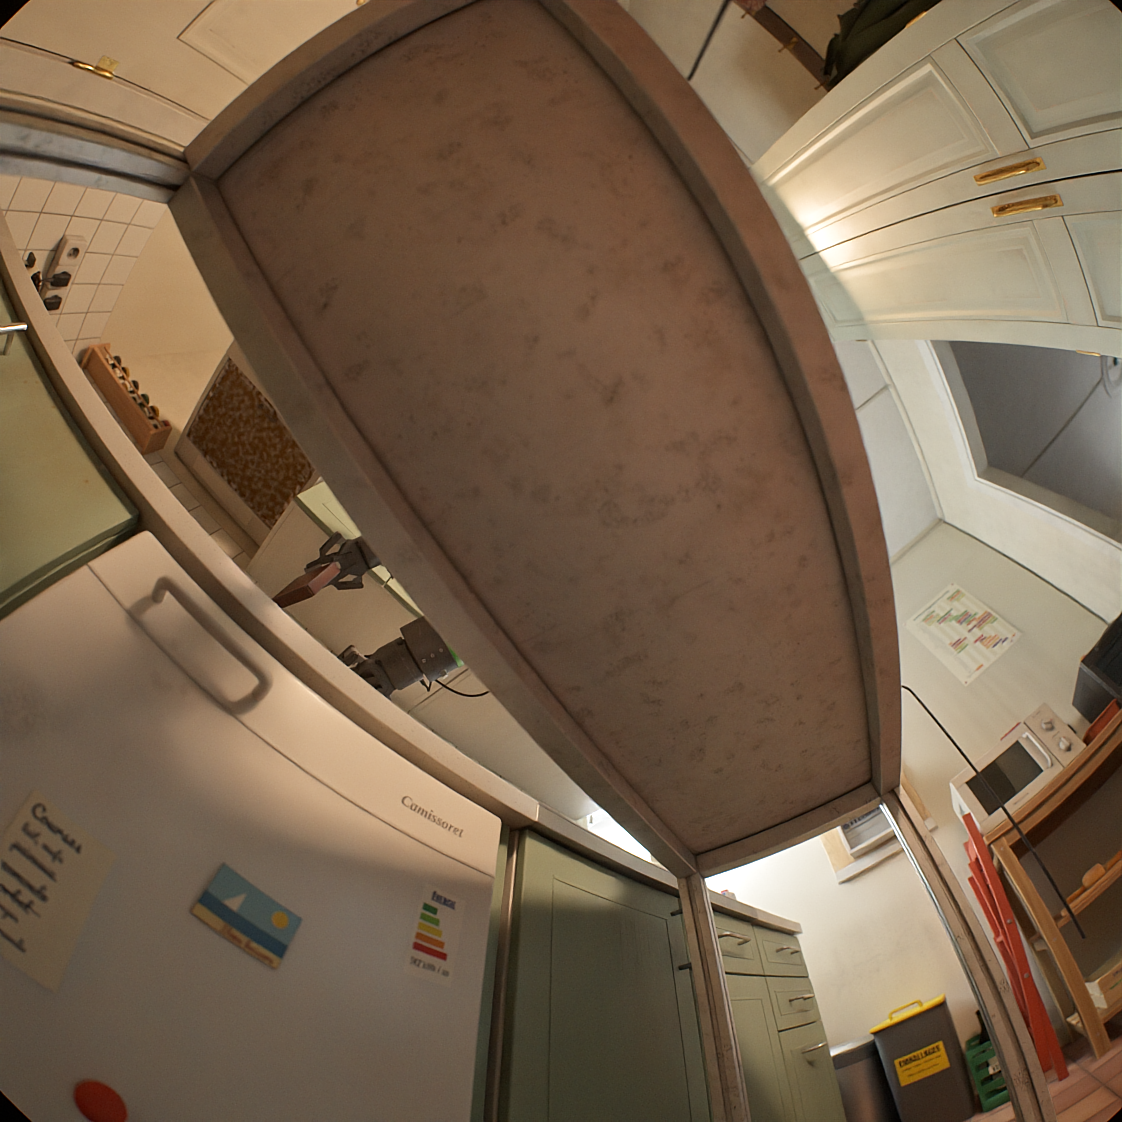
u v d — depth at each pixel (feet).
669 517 1.186
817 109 1.696
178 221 0.654
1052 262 1.095
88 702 0.626
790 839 1.803
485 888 1.284
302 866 0.868
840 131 1.744
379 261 0.880
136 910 0.434
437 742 1.626
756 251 0.774
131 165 0.407
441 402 1.048
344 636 3.630
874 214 2.190
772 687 1.467
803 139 2.084
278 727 1.107
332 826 1.033
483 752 4.262
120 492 1.031
